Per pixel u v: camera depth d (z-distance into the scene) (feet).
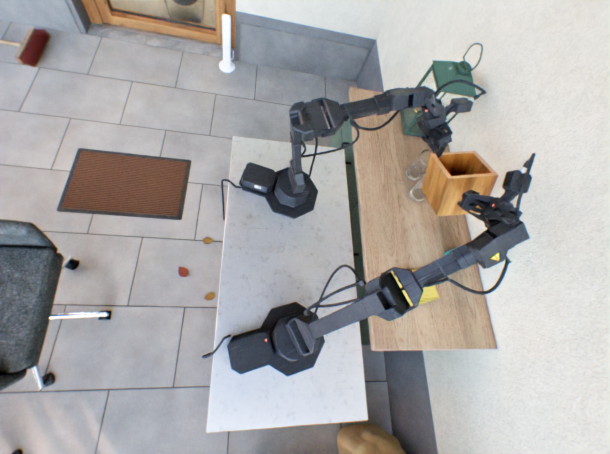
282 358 3.046
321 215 3.812
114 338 5.214
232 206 3.606
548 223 3.047
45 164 6.130
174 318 5.530
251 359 2.852
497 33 3.892
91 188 6.117
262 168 3.694
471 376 3.853
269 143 4.074
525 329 3.195
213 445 4.926
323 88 8.626
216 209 6.523
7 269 3.657
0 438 4.434
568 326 2.789
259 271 3.370
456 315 3.533
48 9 7.021
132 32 7.953
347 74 8.751
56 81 6.918
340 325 2.439
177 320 5.527
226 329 3.069
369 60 8.147
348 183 4.575
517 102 3.516
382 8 7.067
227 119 7.506
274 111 7.920
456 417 4.046
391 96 2.565
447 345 3.367
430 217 4.007
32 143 6.242
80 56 7.321
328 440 5.290
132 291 5.558
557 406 2.825
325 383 3.066
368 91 4.704
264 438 5.107
